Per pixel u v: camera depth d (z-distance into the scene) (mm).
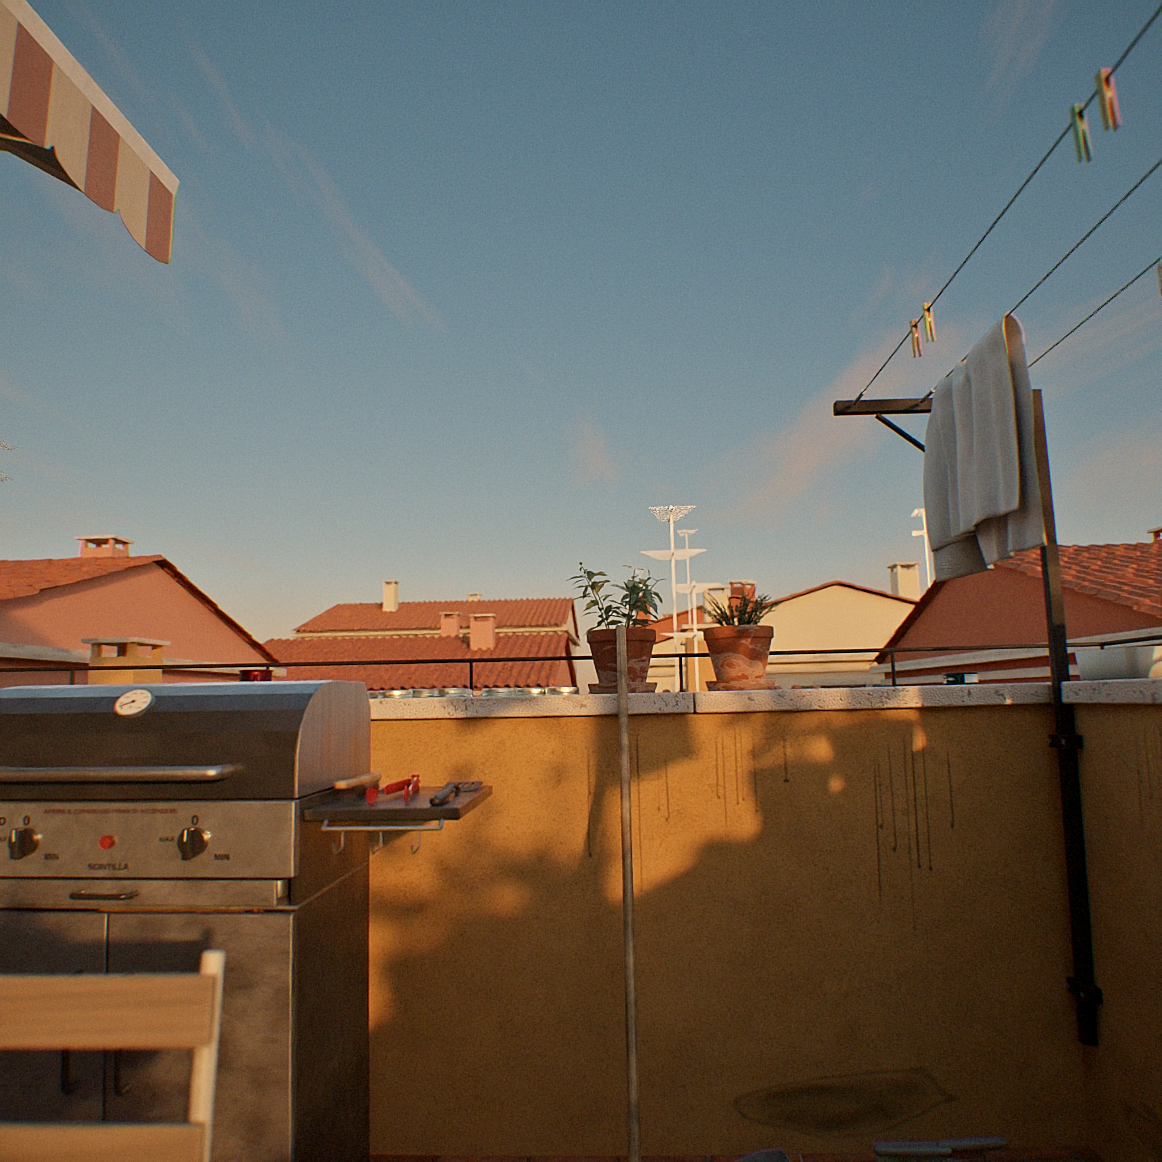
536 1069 1971
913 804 2014
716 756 2048
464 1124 1961
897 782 2022
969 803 2009
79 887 1430
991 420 1639
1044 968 1952
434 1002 2000
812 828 2017
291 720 1483
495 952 2010
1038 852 1987
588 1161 1916
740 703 2038
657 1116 1946
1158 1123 1634
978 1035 1939
